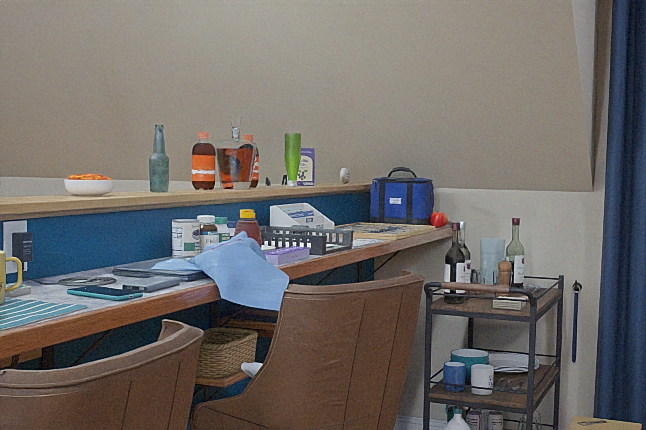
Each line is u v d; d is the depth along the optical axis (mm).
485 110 3388
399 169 3748
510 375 3450
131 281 1955
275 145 3956
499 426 3520
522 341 3767
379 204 3704
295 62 3462
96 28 3623
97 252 2172
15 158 4705
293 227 2846
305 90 3585
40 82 4055
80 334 1520
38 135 4446
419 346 3960
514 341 3782
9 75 4077
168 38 3551
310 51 3386
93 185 2204
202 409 1985
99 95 4011
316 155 3933
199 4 3339
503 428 3728
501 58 3141
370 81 3433
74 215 2086
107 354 2225
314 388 1798
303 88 3578
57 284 1883
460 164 3703
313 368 1785
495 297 3058
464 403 3118
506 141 3502
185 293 1828
